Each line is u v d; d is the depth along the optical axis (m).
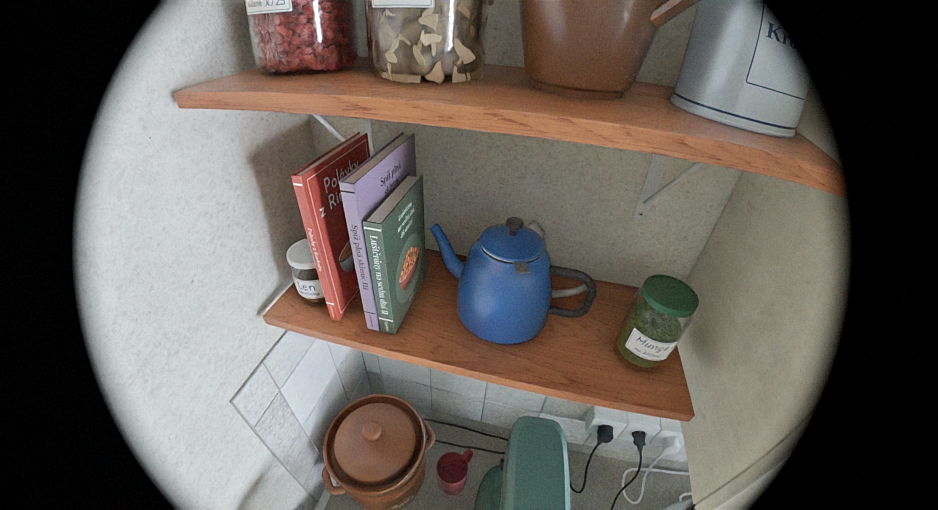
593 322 0.513
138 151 0.293
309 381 0.678
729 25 0.227
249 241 0.473
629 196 0.496
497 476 0.820
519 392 0.844
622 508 0.808
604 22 0.238
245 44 0.392
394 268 0.431
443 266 0.608
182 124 0.336
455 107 0.249
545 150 0.489
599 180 0.494
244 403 0.494
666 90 0.366
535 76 0.299
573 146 0.475
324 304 0.522
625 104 0.281
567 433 0.910
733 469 0.321
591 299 0.440
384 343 0.468
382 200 0.411
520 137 0.487
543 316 0.466
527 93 0.291
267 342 0.545
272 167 0.492
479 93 0.282
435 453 0.928
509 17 0.401
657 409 0.397
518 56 0.426
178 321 0.373
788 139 0.246
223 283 0.437
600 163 0.479
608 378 0.434
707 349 0.444
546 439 0.642
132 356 0.314
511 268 0.421
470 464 0.906
